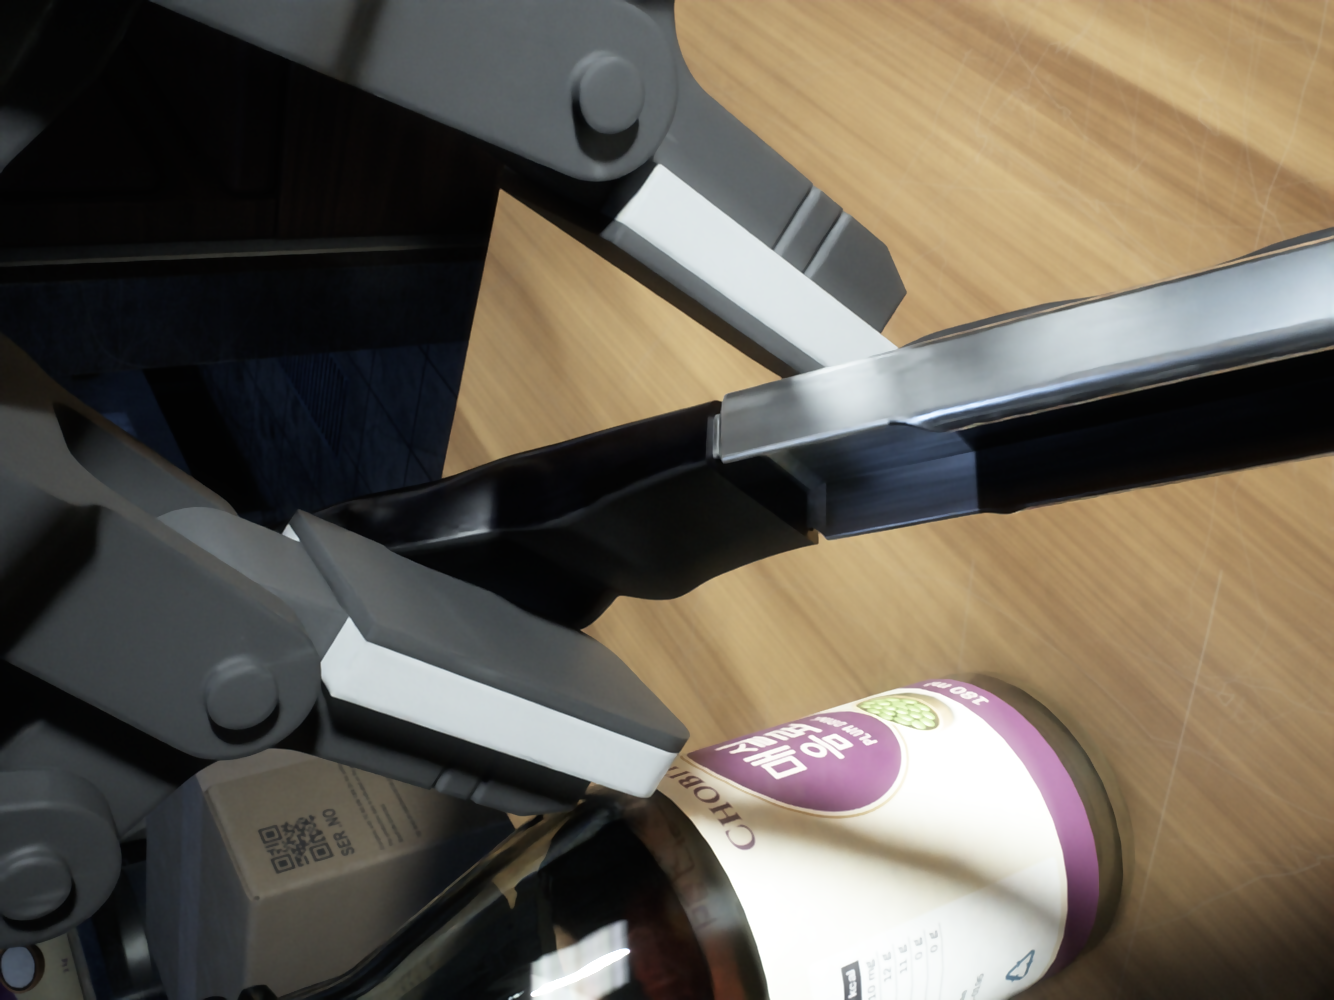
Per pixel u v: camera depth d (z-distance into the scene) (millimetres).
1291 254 84
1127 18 203
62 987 2385
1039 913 206
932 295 245
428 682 100
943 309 244
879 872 191
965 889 197
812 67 264
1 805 86
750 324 102
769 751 206
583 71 85
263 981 1723
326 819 1741
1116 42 205
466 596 119
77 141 1468
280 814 1732
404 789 1813
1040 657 236
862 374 100
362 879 1708
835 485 121
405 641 98
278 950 1701
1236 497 199
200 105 1548
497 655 107
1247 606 200
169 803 1957
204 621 88
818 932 182
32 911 89
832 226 108
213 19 69
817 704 292
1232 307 85
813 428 101
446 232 1706
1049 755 217
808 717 223
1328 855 194
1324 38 178
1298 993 202
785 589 296
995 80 226
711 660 326
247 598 89
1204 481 203
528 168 96
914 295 249
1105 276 213
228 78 1445
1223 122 192
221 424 3326
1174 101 198
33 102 73
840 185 262
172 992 2166
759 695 310
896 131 247
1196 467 102
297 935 1704
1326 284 82
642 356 332
